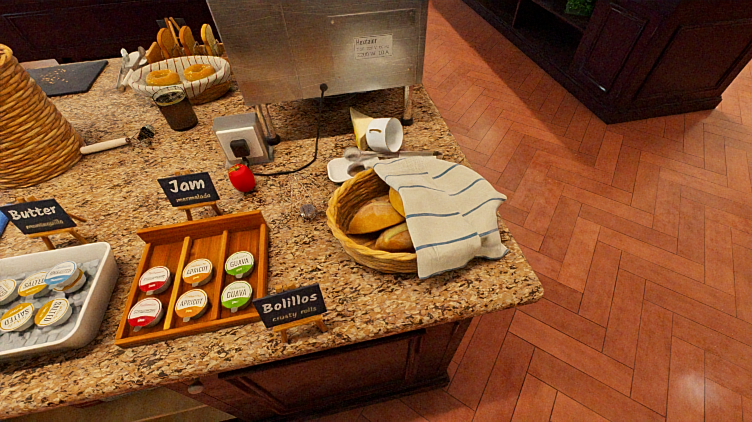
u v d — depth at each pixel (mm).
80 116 986
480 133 2399
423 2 670
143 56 1186
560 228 1807
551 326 1448
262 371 721
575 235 1773
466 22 3847
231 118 755
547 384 1295
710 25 1982
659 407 1233
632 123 2447
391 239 601
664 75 2218
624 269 1629
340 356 804
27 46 2517
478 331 1440
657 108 2425
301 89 756
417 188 578
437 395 1278
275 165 815
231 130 735
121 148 875
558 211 1889
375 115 954
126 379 496
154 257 626
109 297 575
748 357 1342
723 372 1307
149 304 539
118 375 498
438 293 578
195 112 985
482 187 629
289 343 527
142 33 2630
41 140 754
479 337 1423
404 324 550
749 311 1471
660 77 2225
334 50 703
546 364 1344
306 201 732
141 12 2525
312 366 817
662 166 2125
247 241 647
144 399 890
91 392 490
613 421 1207
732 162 2139
